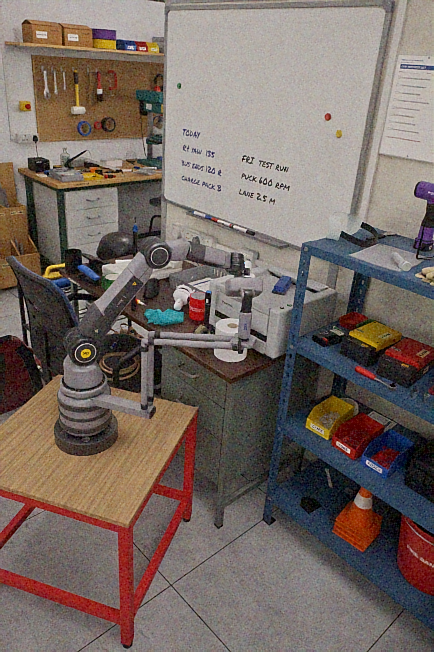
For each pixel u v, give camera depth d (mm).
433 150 1661
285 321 1827
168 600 1840
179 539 2076
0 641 1676
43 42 3677
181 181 2606
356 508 1897
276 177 2153
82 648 1673
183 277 2462
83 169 4144
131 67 4415
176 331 2036
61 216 3836
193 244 1602
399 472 1768
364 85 1770
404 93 1682
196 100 2381
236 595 1874
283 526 2169
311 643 1736
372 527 1906
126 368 2330
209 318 2021
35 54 3883
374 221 1889
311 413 1946
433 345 1844
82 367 1579
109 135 4511
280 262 2276
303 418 2005
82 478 1572
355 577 1973
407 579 1793
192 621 1777
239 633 1750
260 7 1990
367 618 1828
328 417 2008
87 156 4463
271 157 2145
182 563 1978
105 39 3958
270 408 2108
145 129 4727
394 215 1826
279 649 1711
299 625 1789
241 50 2118
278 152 2112
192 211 2546
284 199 2152
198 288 2421
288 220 2165
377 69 1716
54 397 1928
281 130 2073
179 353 2018
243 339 1381
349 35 1763
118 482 1567
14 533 2050
